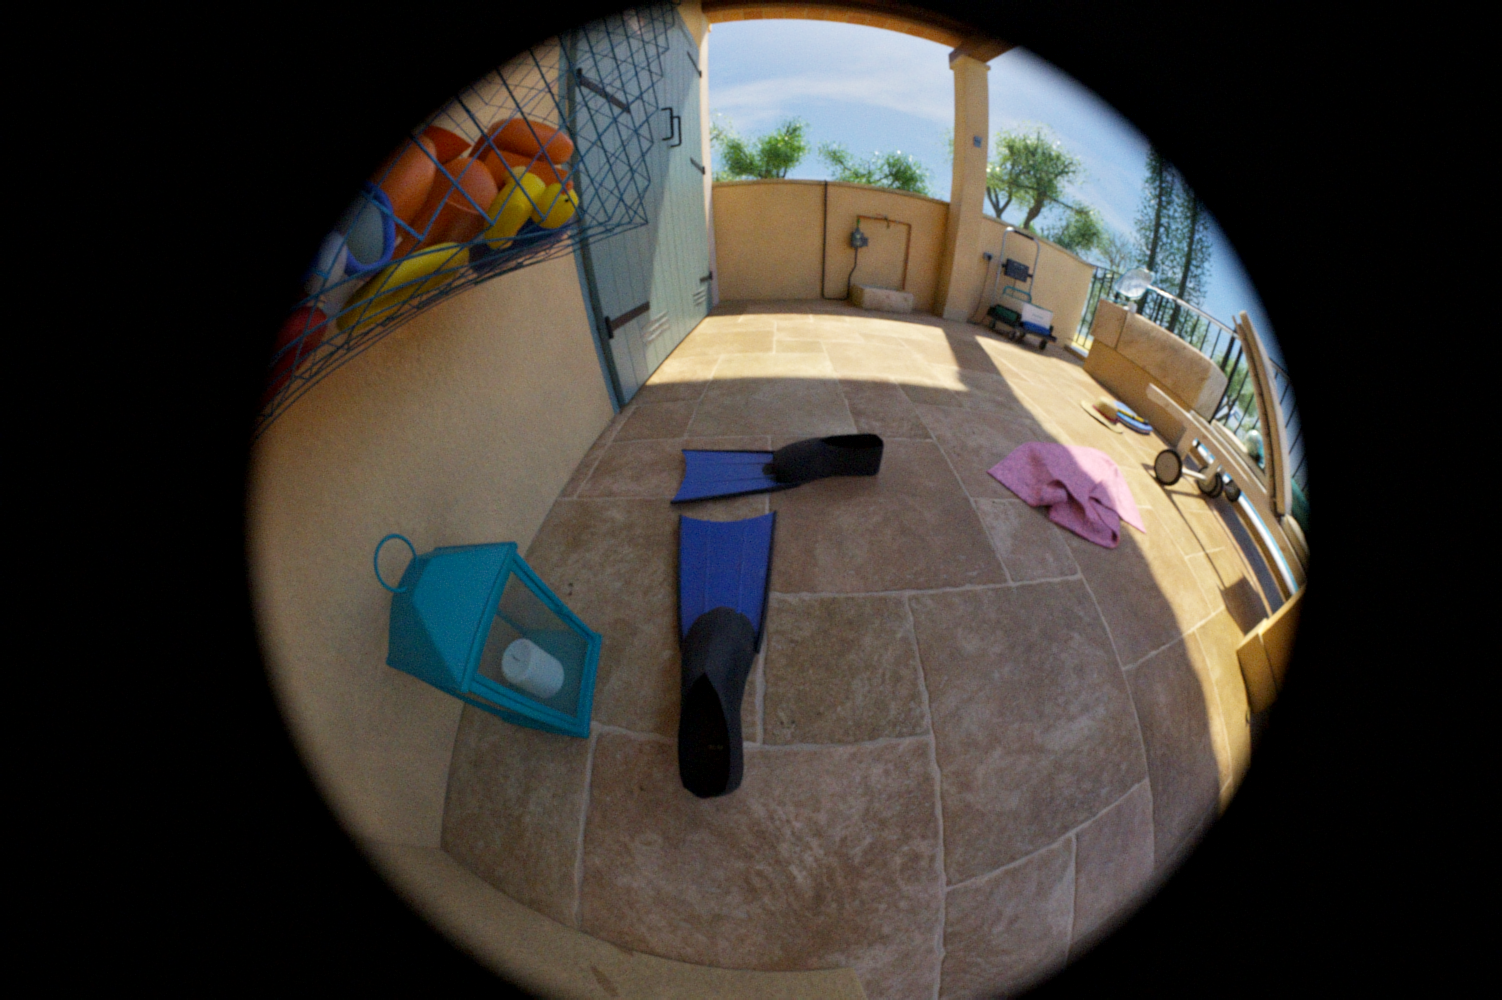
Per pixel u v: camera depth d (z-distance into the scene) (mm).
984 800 236
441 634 153
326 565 108
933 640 391
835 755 301
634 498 593
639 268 787
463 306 267
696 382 968
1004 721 300
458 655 157
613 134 379
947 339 1493
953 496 587
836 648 393
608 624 413
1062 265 1533
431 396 258
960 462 666
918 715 324
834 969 106
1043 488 560
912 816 240
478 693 162
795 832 240
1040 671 337
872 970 99
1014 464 664
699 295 1521
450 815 165
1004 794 234
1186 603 339
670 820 244
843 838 232
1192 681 222
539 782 247
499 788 225
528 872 154
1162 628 323
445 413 290
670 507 573
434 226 82
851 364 1072
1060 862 139
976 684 341
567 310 538
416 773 155
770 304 1986
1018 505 570
